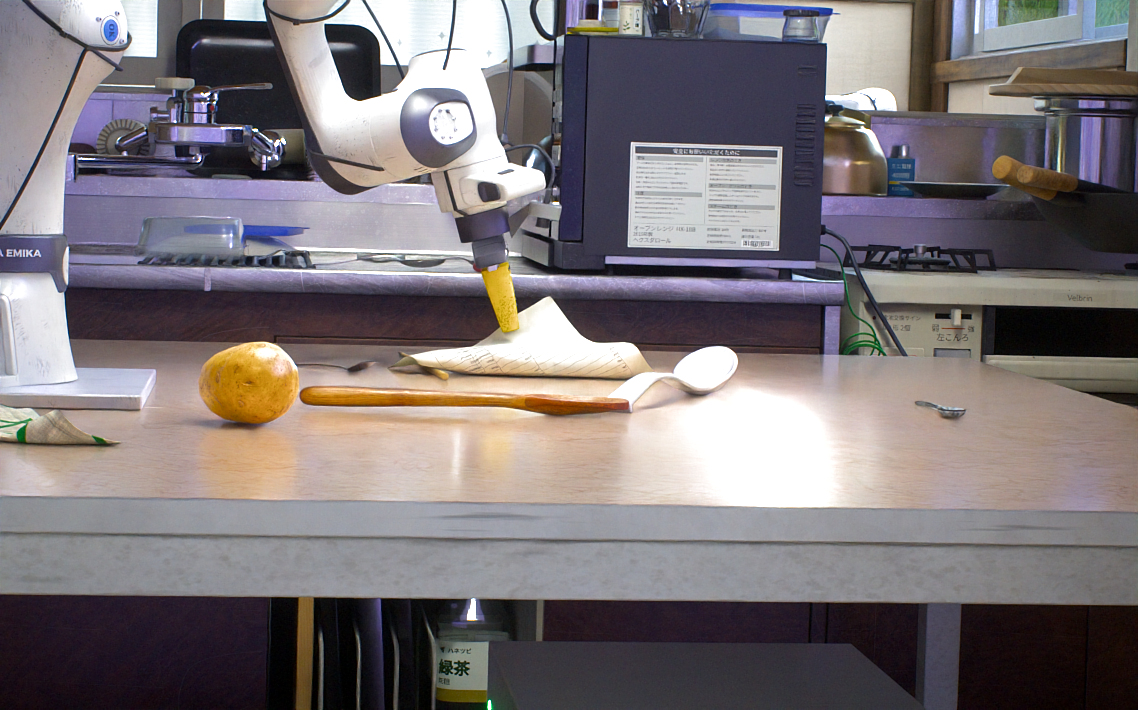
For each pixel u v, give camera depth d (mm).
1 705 3430
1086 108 4159
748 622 3539
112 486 1813
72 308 3404
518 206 4024
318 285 3407
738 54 3530
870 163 4139
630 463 2040
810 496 1870
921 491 1918
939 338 3614
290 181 3981
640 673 2403
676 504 1805
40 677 3433
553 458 2059
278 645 4023
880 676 2422
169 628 3448
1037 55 5090
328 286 3409
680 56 3521
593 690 2320
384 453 2059
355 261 3820
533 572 1804
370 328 3451
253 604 3459
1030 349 3617
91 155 3857
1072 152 4193
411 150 2768
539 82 3784
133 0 5603
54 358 2419
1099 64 4710
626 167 3523
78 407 2325
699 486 1909
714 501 1827
